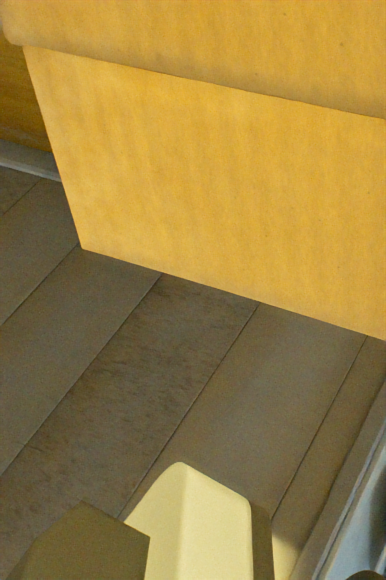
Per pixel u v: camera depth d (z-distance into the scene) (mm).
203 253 232
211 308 1415
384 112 171
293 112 182
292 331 1362
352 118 176
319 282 217
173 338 1371
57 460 1214
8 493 1180
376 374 1283
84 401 1290
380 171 182
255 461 1186
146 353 1352
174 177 216
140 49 191
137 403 1279
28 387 1319
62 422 1264
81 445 1230
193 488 51
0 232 1610
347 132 179
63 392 1306
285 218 206
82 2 190
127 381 1312
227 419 1243
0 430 1262
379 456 1178
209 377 1306
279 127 187
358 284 211
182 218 226
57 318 1427
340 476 1142
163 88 196
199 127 199
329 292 218
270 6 167
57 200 1670
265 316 1391
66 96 214
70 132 223
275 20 168
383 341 1330
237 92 187
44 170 1731
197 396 1281
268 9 167
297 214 203
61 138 227
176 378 1309
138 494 1162
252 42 175
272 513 1124
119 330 1394
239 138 195
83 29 195
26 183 1721
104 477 1186
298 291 224
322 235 204
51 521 1142
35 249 1564
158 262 245
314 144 186
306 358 1318
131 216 236
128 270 1501
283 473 1168
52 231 1599
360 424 1218
